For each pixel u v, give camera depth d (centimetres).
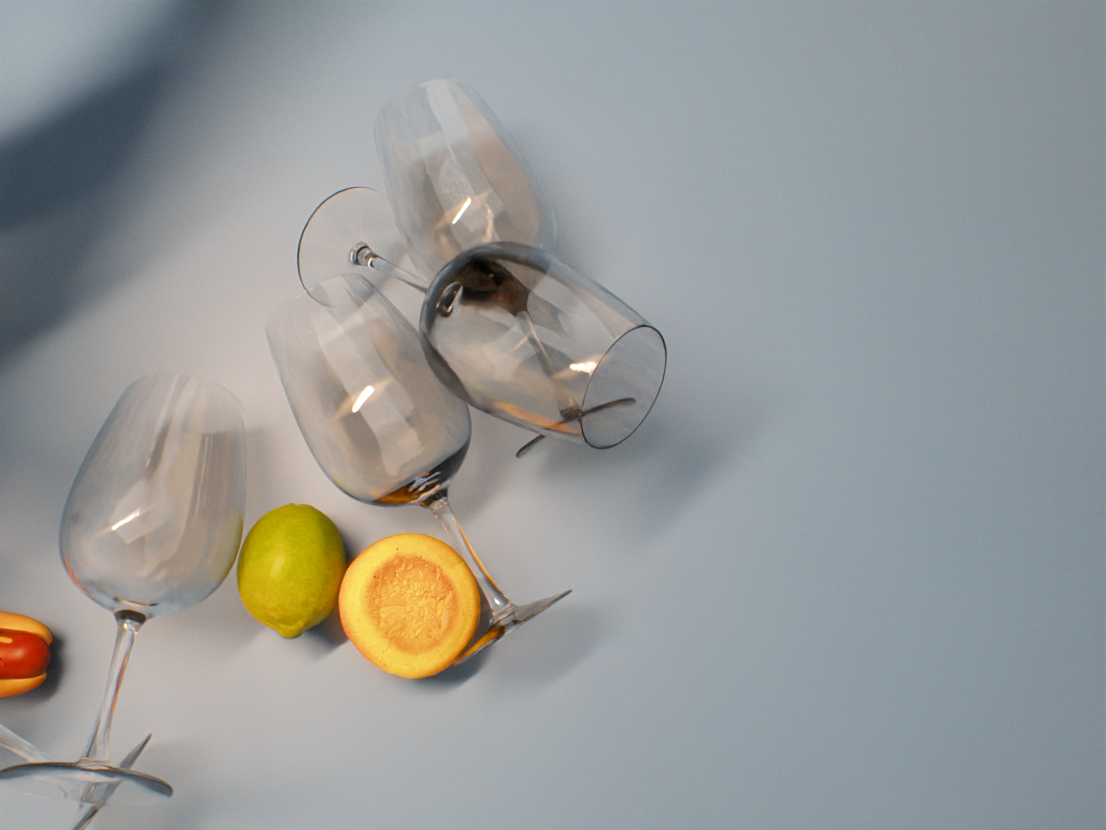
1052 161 62.2
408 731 54.4
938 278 60.4
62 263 60.3
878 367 59.1
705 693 54.9
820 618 55.8
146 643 55.4
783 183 61.7
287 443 57.9
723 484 57.5
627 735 54.4
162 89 63.0
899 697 54.9
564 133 62.4
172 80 63.1
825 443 58.1
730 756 54.2
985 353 59.3
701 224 61.1
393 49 63.7
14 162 61.8
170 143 62.1
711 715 54.7
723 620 55.8
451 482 57.5
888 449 58.0
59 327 59.4
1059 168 62.0
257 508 57.1
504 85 63.1
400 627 52.1
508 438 58.1
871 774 54.0
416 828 53.3
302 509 53.0
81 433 58.0
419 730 54.4
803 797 53.7
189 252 60.5
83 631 55.5
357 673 55.1
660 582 56.3
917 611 56.0
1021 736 54.5
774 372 59.0
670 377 58.9
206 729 54.4
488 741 54.3
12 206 61.2
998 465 57.8
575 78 63.3
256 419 58.3
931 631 55.7
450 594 52.9
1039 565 56.6
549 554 56.6
